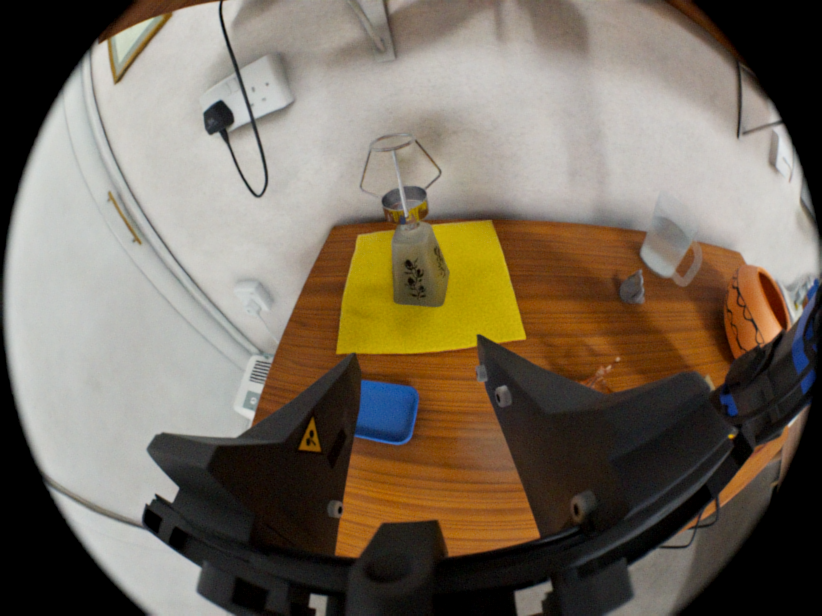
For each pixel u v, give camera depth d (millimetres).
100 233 344
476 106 286
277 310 751
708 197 252
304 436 65
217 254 585
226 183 414
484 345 96
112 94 158
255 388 709
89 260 316
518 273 326
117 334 426
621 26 121
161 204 454
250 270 619
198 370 745
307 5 171
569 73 215
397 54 240
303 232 501
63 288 223
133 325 489
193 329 736
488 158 343
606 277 299
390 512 191
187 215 483
